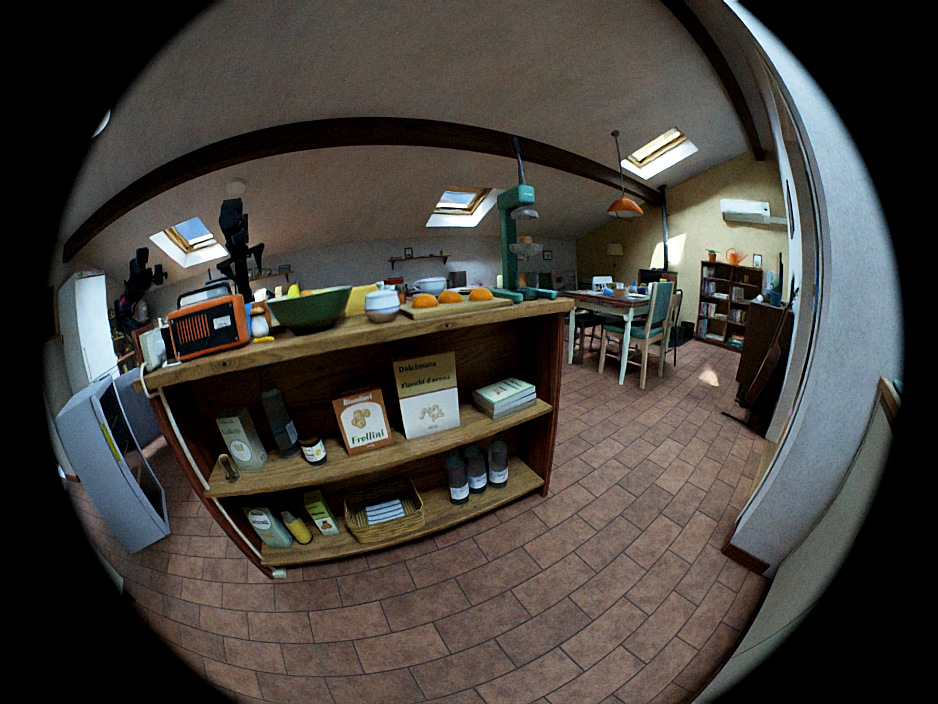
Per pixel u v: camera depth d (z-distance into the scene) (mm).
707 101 1119
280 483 588
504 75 1282
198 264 2215
